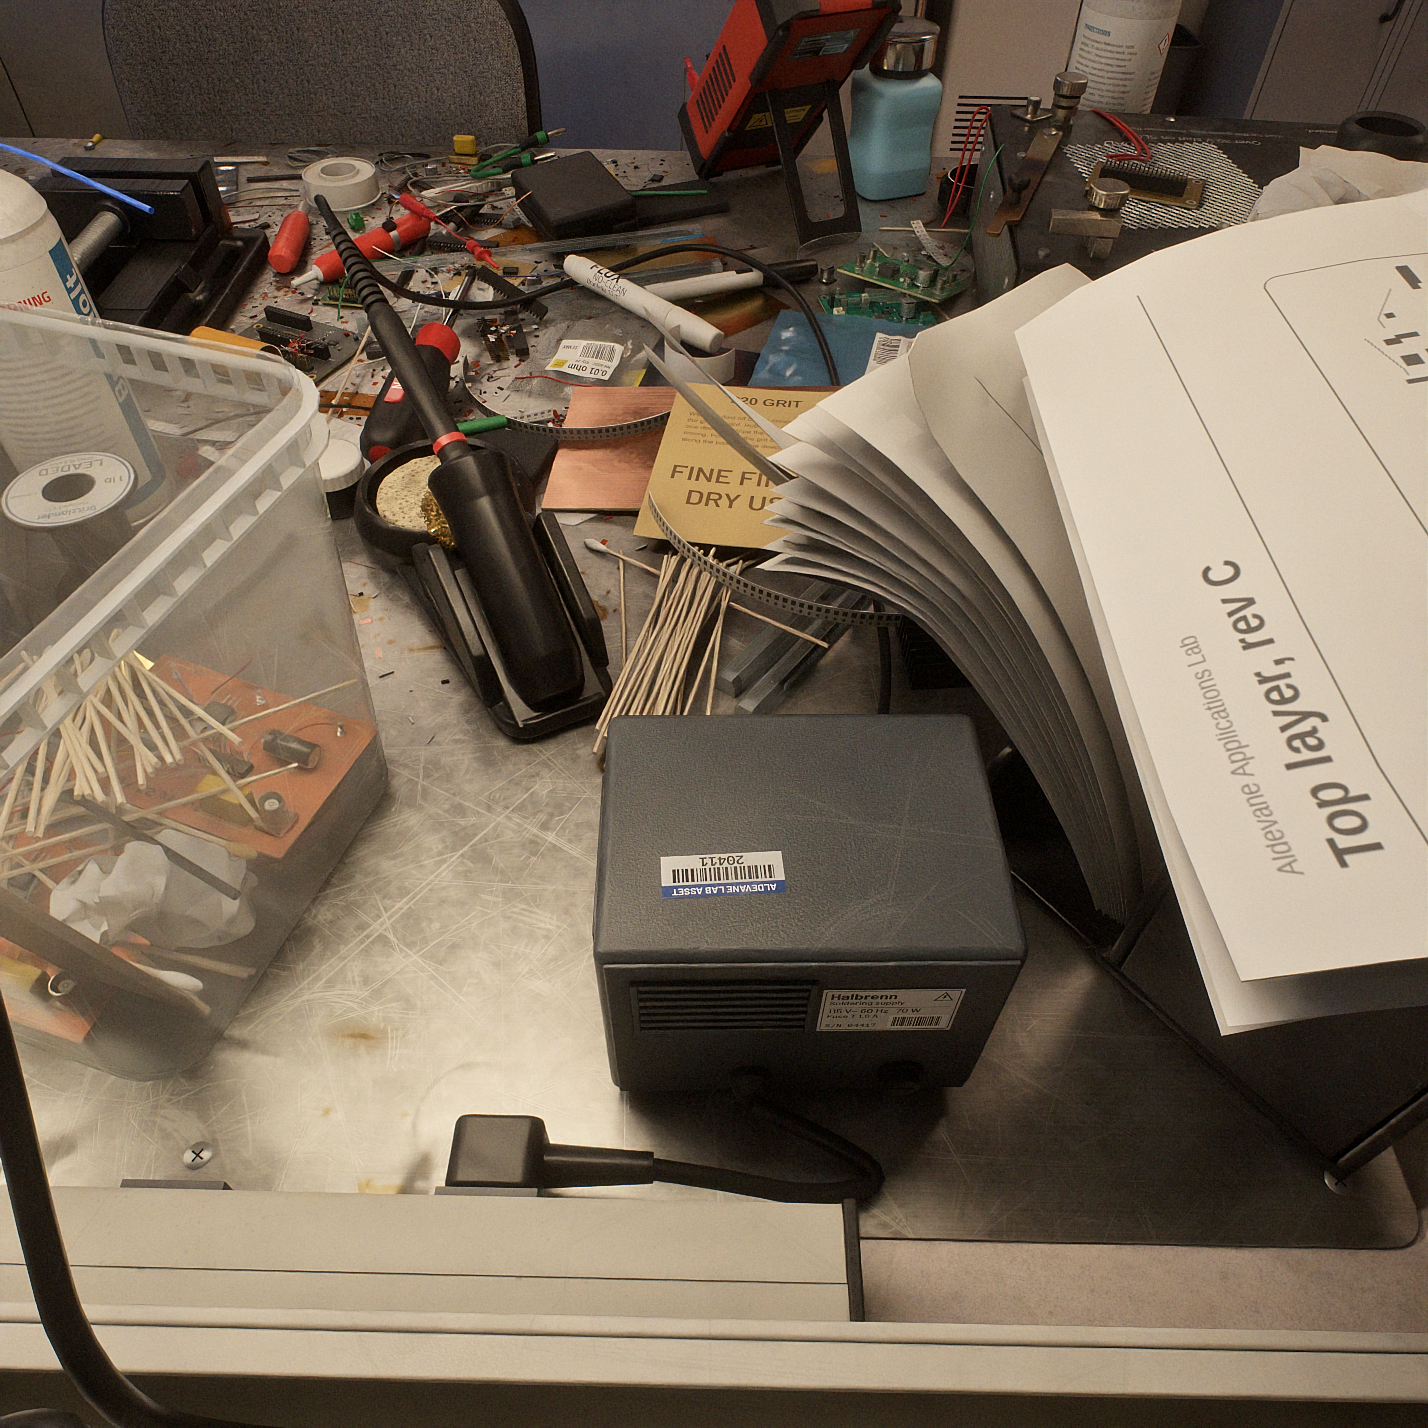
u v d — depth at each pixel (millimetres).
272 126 928
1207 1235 330
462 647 454
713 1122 351
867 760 330
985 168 732
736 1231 288
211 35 882
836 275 751
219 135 931
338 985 382
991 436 306
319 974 385
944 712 475
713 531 535
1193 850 176
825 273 736
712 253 746
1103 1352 228
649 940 287
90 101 2538
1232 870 170
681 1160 343
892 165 816
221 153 880
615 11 1238
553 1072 362
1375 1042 302
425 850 421
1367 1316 317
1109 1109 356
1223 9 2749
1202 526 223
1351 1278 324
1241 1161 345
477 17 855
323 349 654
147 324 651
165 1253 283
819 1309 276
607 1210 291
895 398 303
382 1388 261
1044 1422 258
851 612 486
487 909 404
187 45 886
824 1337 229
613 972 286
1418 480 210
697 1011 301
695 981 291
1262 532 215
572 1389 261
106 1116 350
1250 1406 261
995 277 653
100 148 883
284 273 738
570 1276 280
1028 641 319
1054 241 601
